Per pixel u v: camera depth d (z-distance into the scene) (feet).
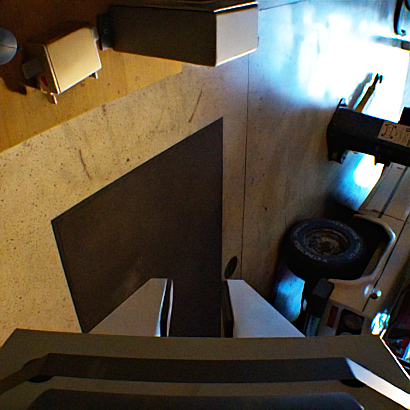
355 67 14.232
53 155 5.105
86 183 5.731
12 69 1.058
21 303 5.371
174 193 7.529
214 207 8.887
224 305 0.466
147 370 0.180
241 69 8.065
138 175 6.567
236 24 1.150
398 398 0.183
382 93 19.093
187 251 8.546
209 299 10.129
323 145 13.698
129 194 6.533
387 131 12.976
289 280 15.316
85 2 1.172
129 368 0.180
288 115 10.594
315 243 13.131
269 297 14.004
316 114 12.272
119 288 7.065
